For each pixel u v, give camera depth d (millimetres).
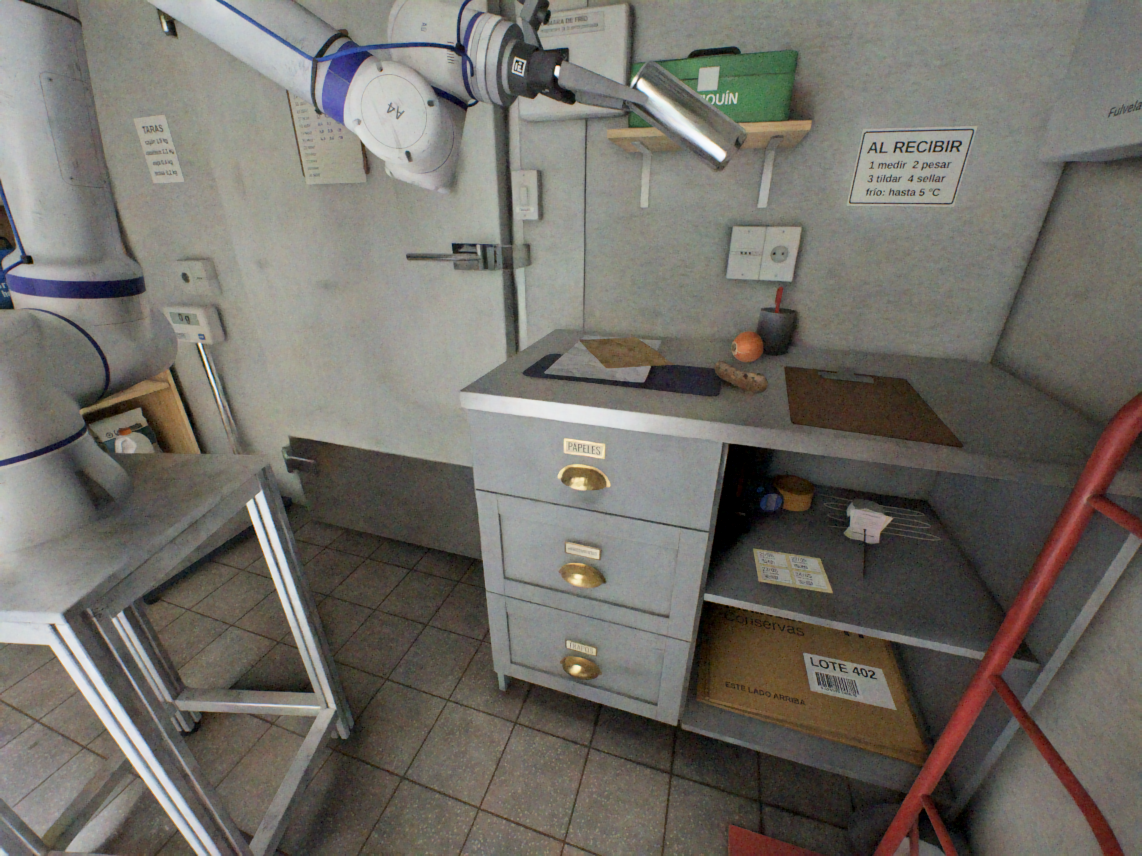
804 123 804
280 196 1344
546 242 1246
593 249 1215
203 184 1515
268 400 1839
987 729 837
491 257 1186
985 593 880
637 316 1251
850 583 908
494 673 1290
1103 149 657
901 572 936
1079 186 832
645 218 1146
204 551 1640
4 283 1444
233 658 1324
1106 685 655
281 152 1285
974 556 952
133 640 973
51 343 604
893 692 1083
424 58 592
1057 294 859
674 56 996
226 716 1167
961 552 991
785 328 1036
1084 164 825
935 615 832
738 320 1176
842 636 1233
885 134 939
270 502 821
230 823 721
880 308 1068
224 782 1026
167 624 1433
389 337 1427
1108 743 638
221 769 1051
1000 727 805
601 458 826
